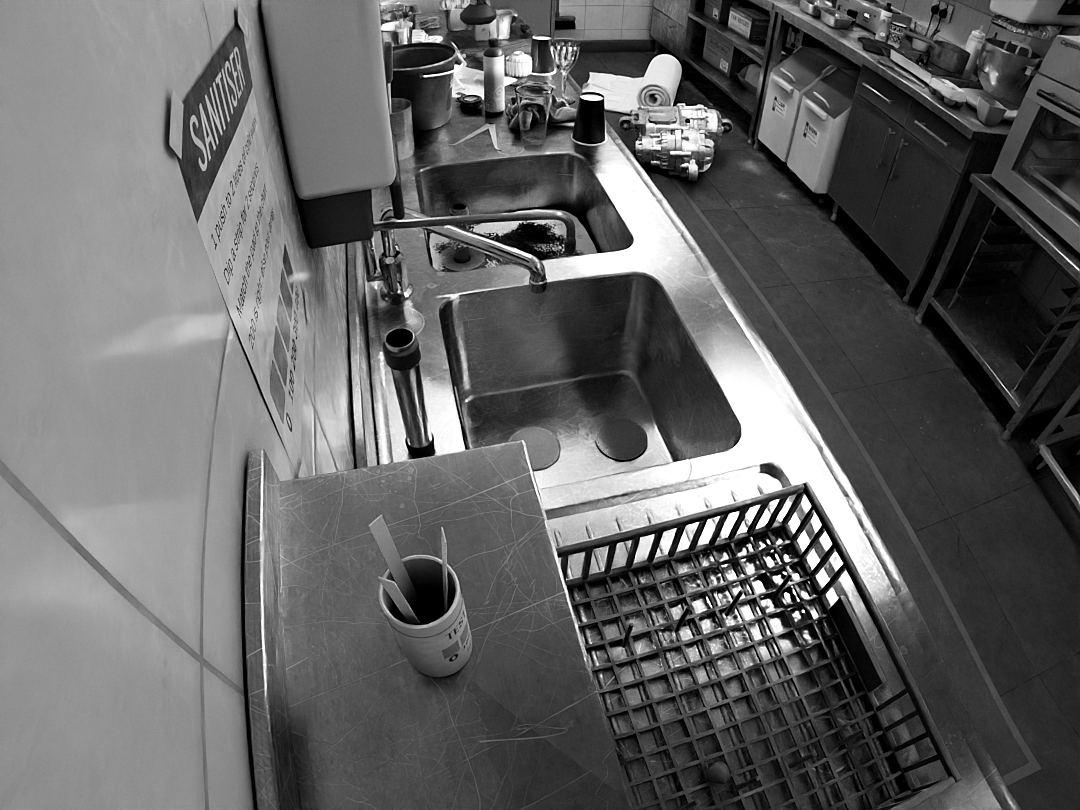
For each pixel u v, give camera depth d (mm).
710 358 1015
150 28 211
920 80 2191
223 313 309
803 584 760
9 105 123
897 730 622
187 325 252
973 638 1555
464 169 1436
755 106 3348
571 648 281
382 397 937
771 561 783
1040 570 1692
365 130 533
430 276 1134
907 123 2237
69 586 128
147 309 209
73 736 113
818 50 2957
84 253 160
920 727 616
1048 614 1585
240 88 363
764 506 742
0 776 94
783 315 2476
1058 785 1264
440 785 236
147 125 212
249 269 368
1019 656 1502
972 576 1695
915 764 555
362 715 255
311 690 260
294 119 504
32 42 133
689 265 1179
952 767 500
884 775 578
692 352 1051
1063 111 1546
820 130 2801
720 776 573
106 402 168
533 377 1288
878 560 773
